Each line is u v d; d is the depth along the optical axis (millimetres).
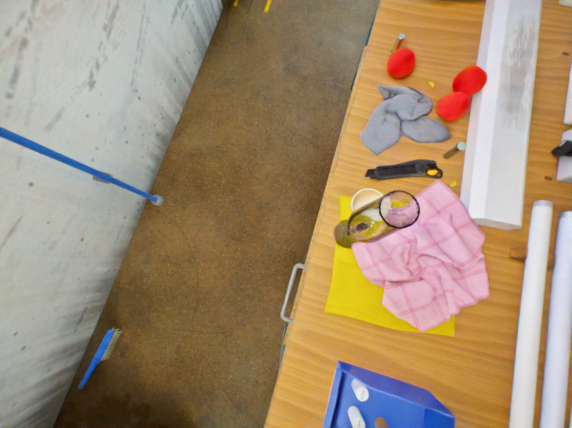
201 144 1516
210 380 1266
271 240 1388
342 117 1510
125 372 1291
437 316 461
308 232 1387
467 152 518
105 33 957
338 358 461
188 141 1524
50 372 1147
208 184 1466
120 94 1090
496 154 474
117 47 1019
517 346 431
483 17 584
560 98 538
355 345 464
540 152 518
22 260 891
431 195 508
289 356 465
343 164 532
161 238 1416
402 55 519
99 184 1111
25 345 995
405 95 534
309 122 1513
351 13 1648
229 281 1355
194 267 1378
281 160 1474
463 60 566
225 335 1304
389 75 567
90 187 1070
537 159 516
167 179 1483
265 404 1235
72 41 856
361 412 440
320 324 473
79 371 1302
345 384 449
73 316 1177
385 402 441
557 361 414
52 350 1121
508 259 481
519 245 485
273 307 1320
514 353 451
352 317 472
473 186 478
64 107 884
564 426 428
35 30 754
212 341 1301
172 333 1317
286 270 1354
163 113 1397
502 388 442
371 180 522
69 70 869
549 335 431
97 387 1284
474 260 461
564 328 420
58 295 1068
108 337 1270
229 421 1228
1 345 909
